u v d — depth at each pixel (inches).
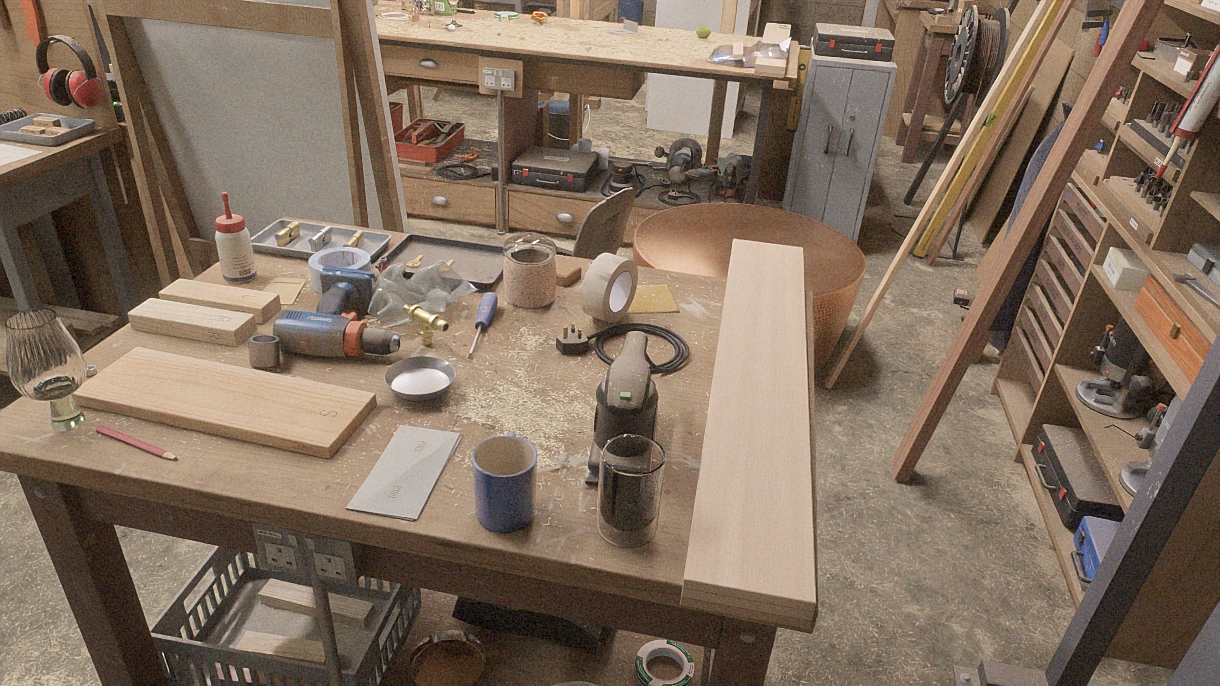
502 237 156.25
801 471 44.09
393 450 46.12
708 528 39.96
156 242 98.36
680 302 63.57
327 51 85.63
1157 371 95.66
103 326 104.73
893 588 85.90
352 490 43.36
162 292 57.74
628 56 137.61
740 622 41.47
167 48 89.47
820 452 104.97
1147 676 78.19
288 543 44.54
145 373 49.91
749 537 39.59
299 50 86.24
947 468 103.64
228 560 67.36
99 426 46.29
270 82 89.47
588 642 65.19
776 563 38.23
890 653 78.78
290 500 42.45
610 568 39.70
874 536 92.39
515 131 155.39
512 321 59.58
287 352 54.38
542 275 60.24
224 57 88.68
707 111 216.91
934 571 88.31
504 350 56.13
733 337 55.95
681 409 51.37
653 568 39.86
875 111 143.04
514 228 159.05
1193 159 73.76
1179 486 60.86
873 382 119.89
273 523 42.83
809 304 64.51
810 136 147.41
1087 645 70.09
